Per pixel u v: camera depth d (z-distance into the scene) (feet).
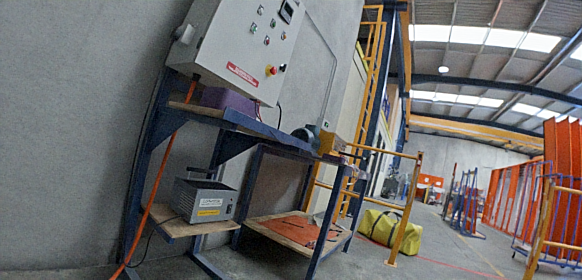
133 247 2.237
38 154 1.578
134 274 2.312
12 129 1.312
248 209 5.045
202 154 3.679
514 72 18.511
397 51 20.876
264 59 3.132
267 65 3.208
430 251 7.411
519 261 6.780
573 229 5.033
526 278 3.478
